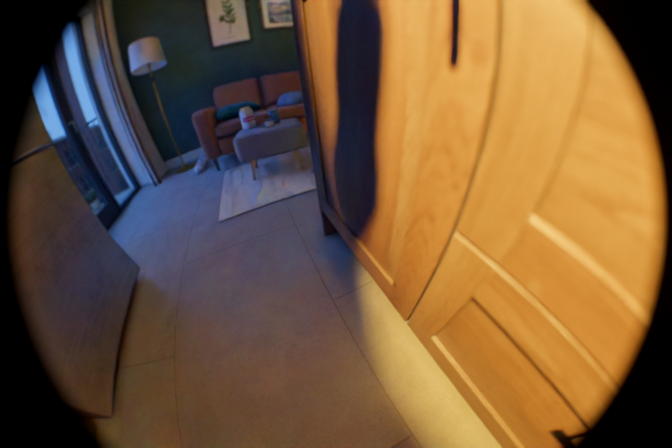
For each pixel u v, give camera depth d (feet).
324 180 1.920
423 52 0.468
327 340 1.603
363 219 1.403
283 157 5.428
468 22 0.280
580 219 0.239
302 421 1.035
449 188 0.588
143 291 1.995
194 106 5.804
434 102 0.507
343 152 1.320
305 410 1.109
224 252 2.599
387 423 0.982
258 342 1.592
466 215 0.555
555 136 0.238
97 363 0.780
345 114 1.095
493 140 0.387
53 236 0.749
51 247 0.702
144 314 1.708
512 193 0.385
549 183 0.297
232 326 1.716
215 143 4.755
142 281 2.139
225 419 0.981
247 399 1.152
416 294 0.992
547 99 0.222
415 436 0.860
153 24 3.152
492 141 0.391
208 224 3.187
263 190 3.924
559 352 0.272
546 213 0.322
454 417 0.905
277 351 1.526
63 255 0.843
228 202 3.688
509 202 0.400
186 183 5.000
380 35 0.577
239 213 3.335
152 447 0.564
